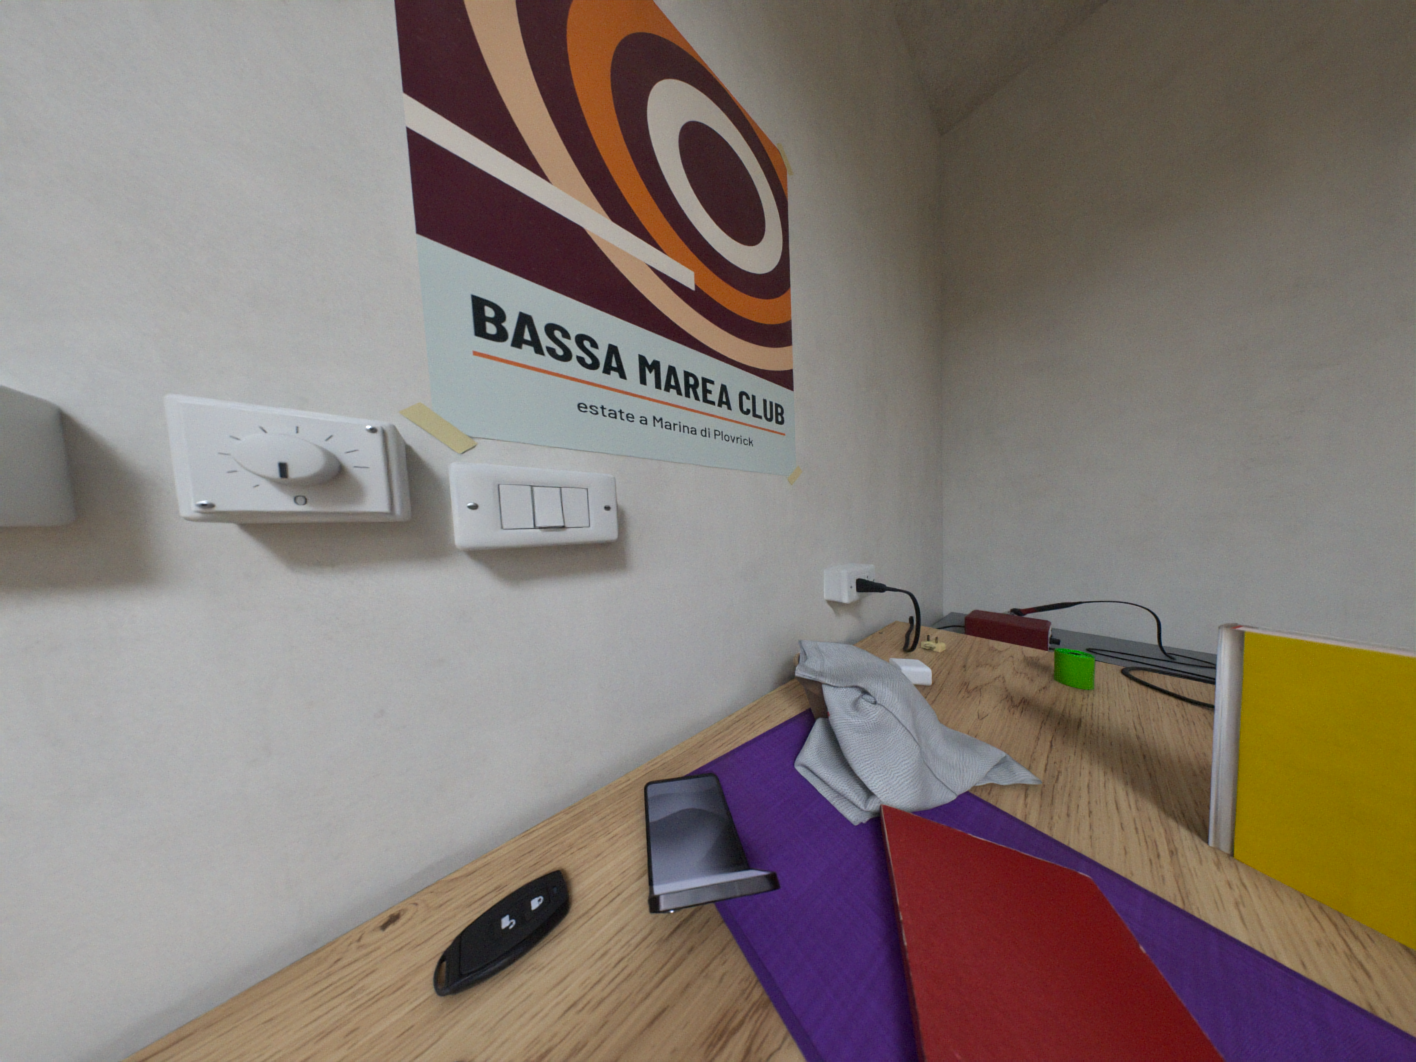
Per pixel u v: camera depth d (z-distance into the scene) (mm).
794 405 516
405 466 212
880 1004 153
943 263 1014
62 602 148
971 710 385
